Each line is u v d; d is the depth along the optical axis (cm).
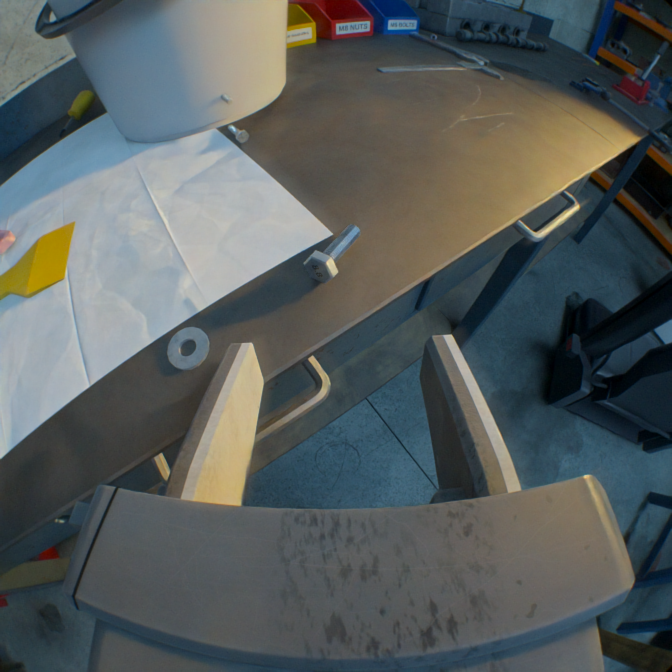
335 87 31.1
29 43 23.6
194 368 15.7
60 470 13.0
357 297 17.5
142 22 14.1
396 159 23.5
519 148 25.6
